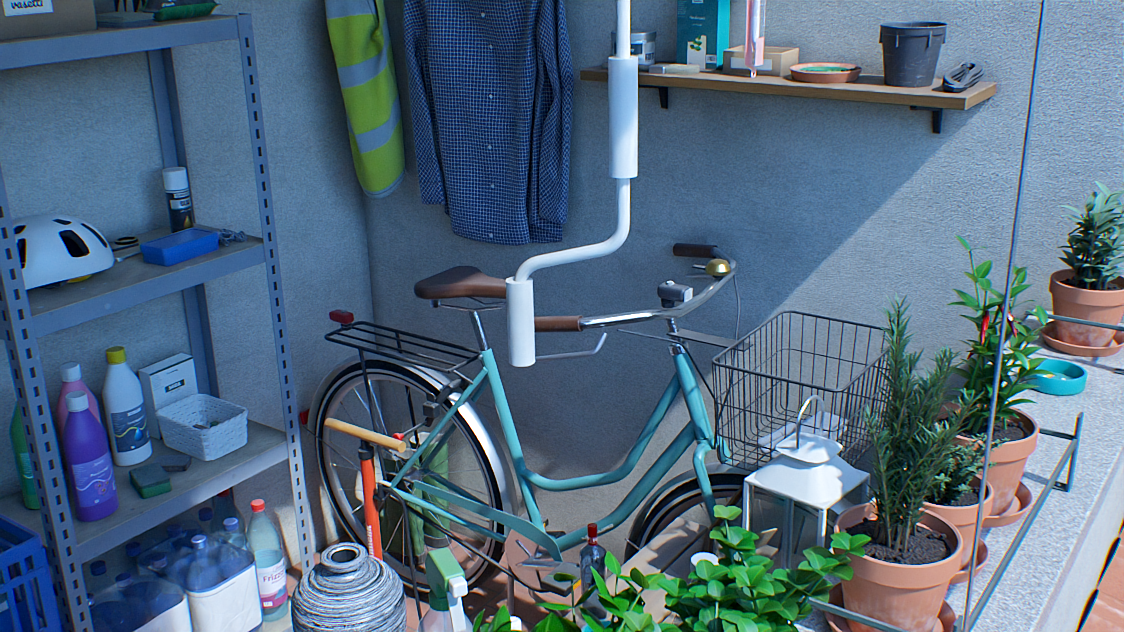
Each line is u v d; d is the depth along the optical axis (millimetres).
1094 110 1957
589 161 2619
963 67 1975
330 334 2811
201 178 2647
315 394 2961
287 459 3051
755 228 2417
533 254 2805
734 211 2434
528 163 2646
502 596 2985
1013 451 1345
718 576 867
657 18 2403
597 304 2733
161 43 2127
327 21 2729
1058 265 2071
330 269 3052
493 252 2881
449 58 2678
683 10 2284
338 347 3134
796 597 885
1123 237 1839
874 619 1084
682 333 2231
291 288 2947
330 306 3078
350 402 3216
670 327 2235
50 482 2103
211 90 2624
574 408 2879
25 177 2289
